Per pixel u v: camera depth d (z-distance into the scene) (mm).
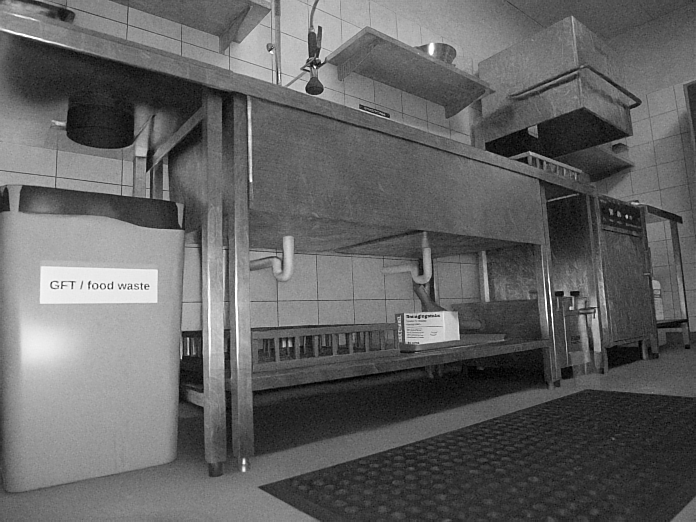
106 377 1002
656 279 3566
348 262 2146
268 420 1507
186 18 1729
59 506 818
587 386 1830
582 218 2239
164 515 775
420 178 1437
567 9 3494
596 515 678
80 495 873
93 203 1010
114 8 1611
